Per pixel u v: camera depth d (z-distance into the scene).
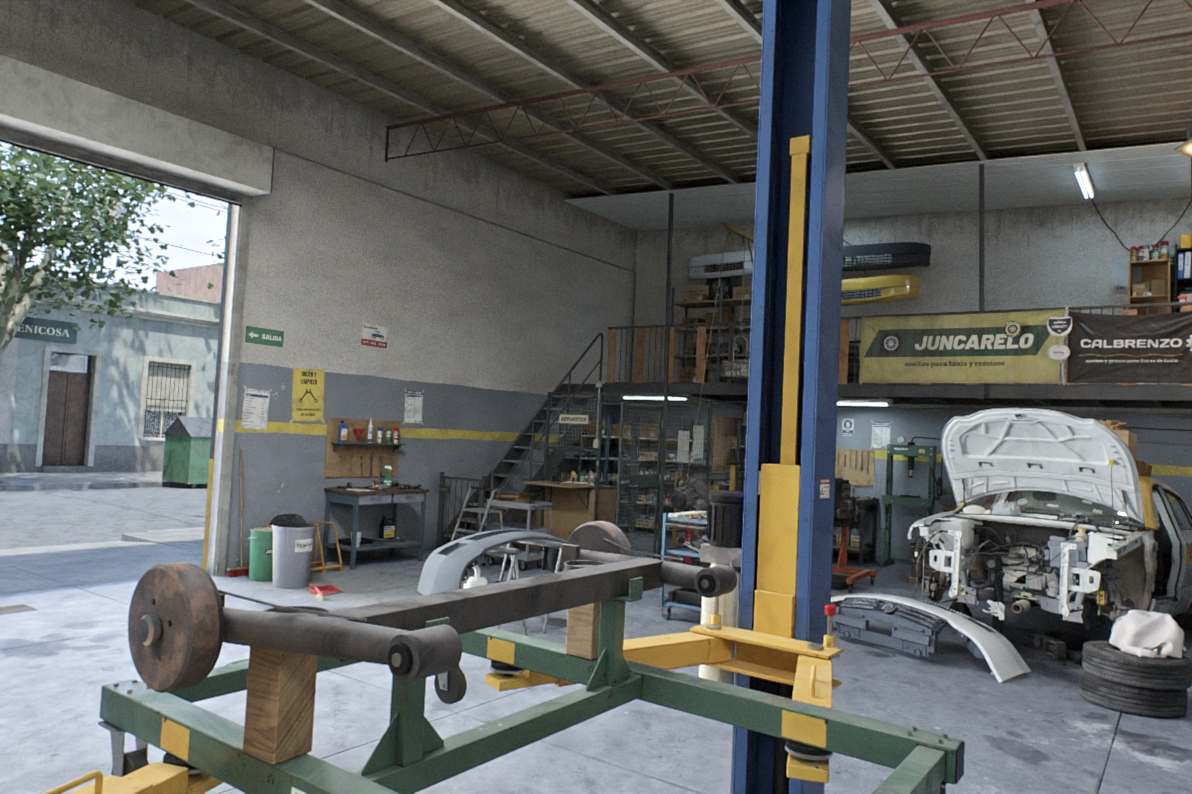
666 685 2.277
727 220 13.711
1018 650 7.075
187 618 1.490
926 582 7.396
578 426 12.369
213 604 1.530
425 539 11.063
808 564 3.053
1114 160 9.294
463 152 11.559
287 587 8.168
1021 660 6.315
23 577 8.095
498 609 1.824
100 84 7.732
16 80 6.783
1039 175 10.043
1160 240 10.462
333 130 9.818
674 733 4.688
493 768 4.084
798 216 3.254
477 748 1.788
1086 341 9.042
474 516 11.755
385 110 10.330
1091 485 6.969
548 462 11.803
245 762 1.636
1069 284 11.052
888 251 12.049
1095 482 6.913
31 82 6.871
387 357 10.510
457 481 11.532
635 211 13.664
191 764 1.746
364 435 10.207
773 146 3.393
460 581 6.242
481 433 11.911
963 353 9.769
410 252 10.799
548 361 13.128
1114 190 10.333
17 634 6.068
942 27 6.981
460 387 11.560
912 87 8.201
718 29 7.365
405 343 10.747
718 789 3.967
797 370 3.213
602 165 11.791
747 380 13.121
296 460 9.460
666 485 14.443
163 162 7.785
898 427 12.218
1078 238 11.028
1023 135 9.199
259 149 8.544
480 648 2.682
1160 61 7.211
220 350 8.878
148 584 1.577
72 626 6.363
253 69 8.980
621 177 12.319
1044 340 9.287
